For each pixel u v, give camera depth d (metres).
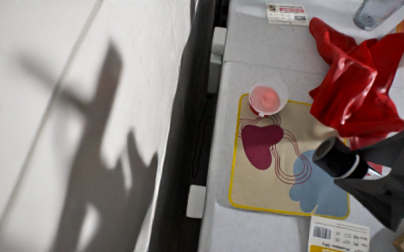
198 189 0.352
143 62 0.198
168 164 0.433
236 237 0.318
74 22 0.092
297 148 0.368
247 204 0.333
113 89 0.145
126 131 0.181
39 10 0.072
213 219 0.328
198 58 0.785
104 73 0.129
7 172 0.068
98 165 0.136
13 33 0.064
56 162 0.094
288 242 0.315
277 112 0.392
